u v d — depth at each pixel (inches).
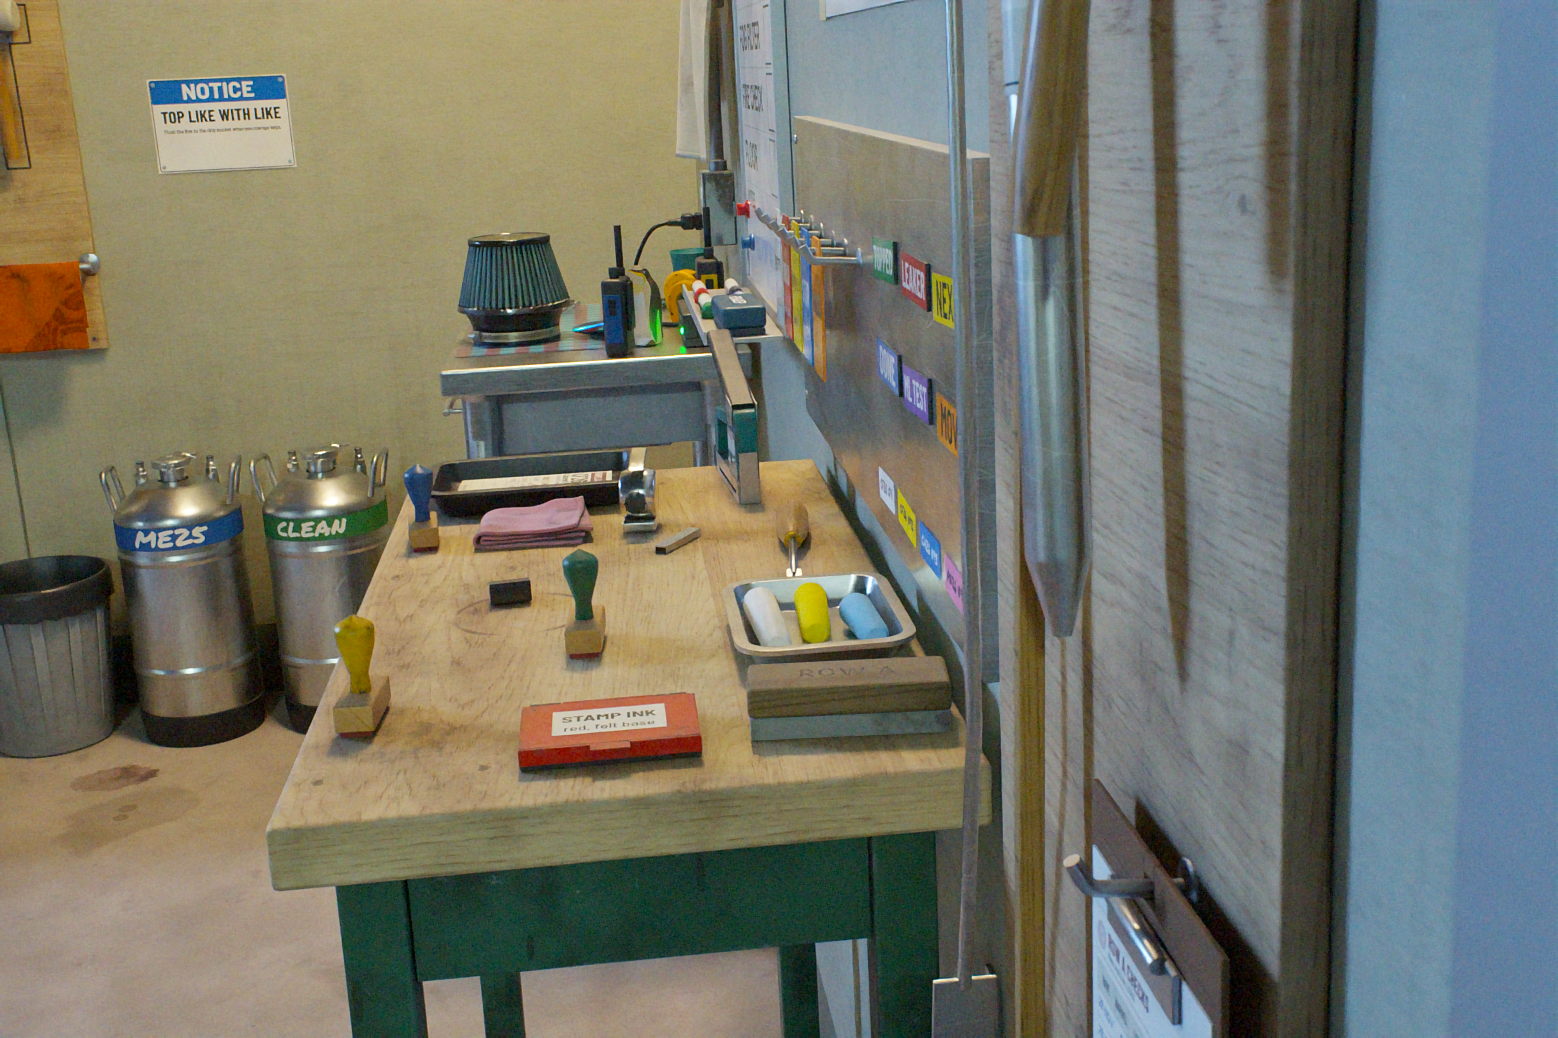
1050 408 25.19
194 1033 100.59
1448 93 17.84
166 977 107.06
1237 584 22.86
